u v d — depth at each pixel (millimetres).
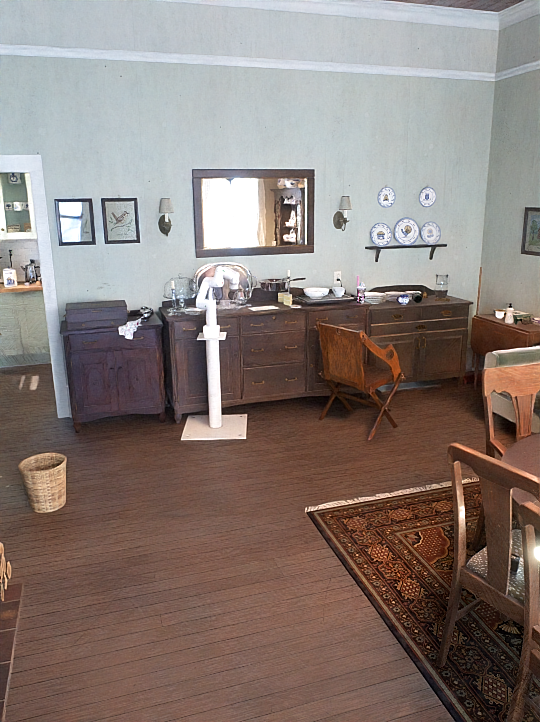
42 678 2291
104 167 4677
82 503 3627
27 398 5573
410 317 5340
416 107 5339
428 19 5149
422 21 5139
